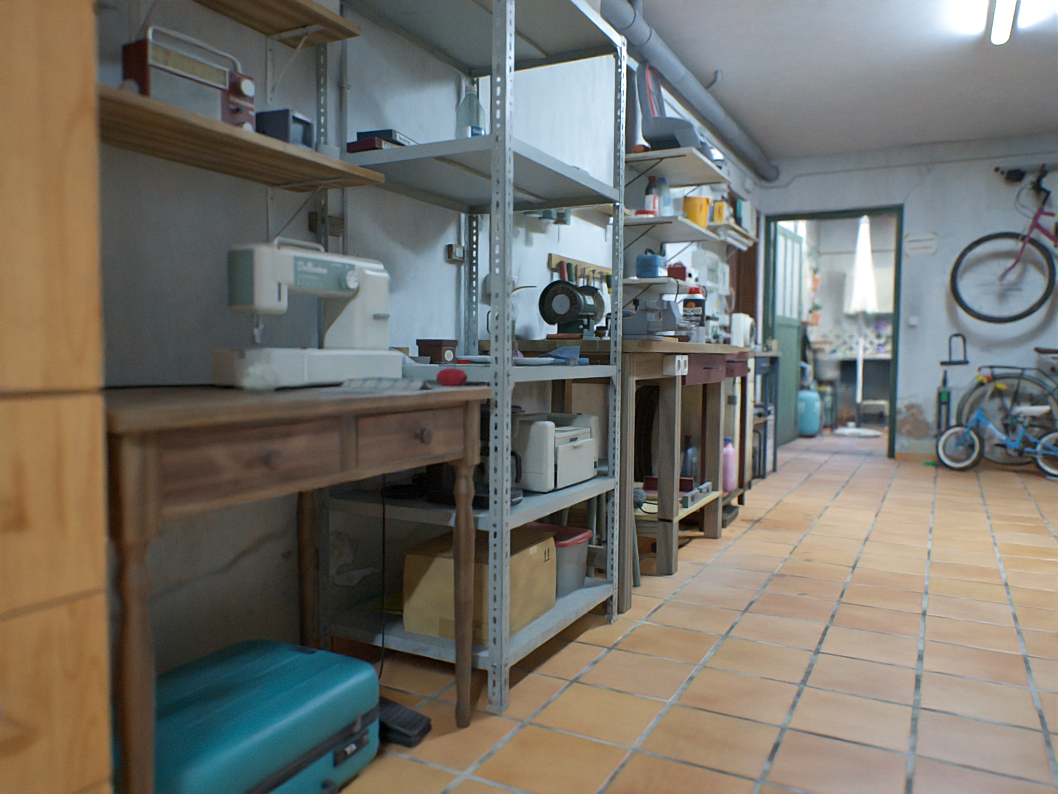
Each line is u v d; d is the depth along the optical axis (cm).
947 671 212.3
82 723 93.9
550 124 324.2
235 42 181.4
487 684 201.2
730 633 239.8
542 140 318.4
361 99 220.6
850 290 836.7
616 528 247.3
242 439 117.1
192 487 109.6
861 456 668.7
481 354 282.4
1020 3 374.0
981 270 608.3
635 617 253.5
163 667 170.3
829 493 486.6
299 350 154.2
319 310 205.1
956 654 224.5
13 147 84.7
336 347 176.2
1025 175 592.3
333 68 210.2
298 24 182.4
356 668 156.6
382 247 231.0
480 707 188.2
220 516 182.4
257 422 119.8
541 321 323.3
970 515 422.7
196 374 175.2
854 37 415.9
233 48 181.0
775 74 471.4
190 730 130.1
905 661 219.1
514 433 197.2
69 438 91.3
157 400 116.6
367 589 230.4
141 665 103.2
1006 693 198.7
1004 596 279.5
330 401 129.9
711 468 361.9
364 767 156.4
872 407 979.5
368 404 138.5
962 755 167.5
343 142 213.1
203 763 120.9
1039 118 552.2
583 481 237.6
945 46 426.3
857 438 815.9
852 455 675.0
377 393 142.2
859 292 822.3
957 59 444.5
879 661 218.9
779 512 426.0
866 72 466.3
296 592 204.9
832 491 493.9
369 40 222.7
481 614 193.5
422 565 200.3
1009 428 584.2
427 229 250.6
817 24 400.3
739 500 446.4
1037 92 498.0
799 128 582.5
